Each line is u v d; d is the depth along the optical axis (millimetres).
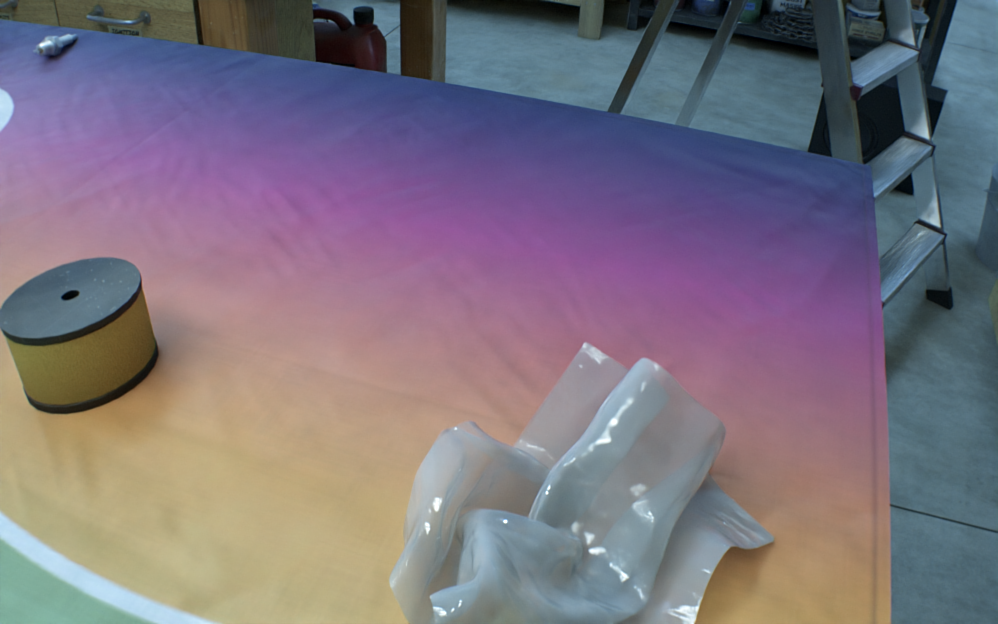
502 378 529
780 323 582
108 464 459
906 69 1903
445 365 536
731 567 422
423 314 576
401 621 393
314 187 702
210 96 839
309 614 393
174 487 450
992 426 1778
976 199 2593
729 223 683
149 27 1367
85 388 483
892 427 1770
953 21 4092
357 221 663
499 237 653
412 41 2073
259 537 427
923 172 1995
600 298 597
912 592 1439
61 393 479
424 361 538
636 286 610
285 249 630
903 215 2484
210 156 740
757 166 763
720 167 758
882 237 2378
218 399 504
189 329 554
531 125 807
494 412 505
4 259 609
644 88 3121
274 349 542
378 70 2067
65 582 398
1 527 420
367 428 491
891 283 1844
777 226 683
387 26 3536
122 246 626
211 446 474
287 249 630
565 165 747
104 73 883
